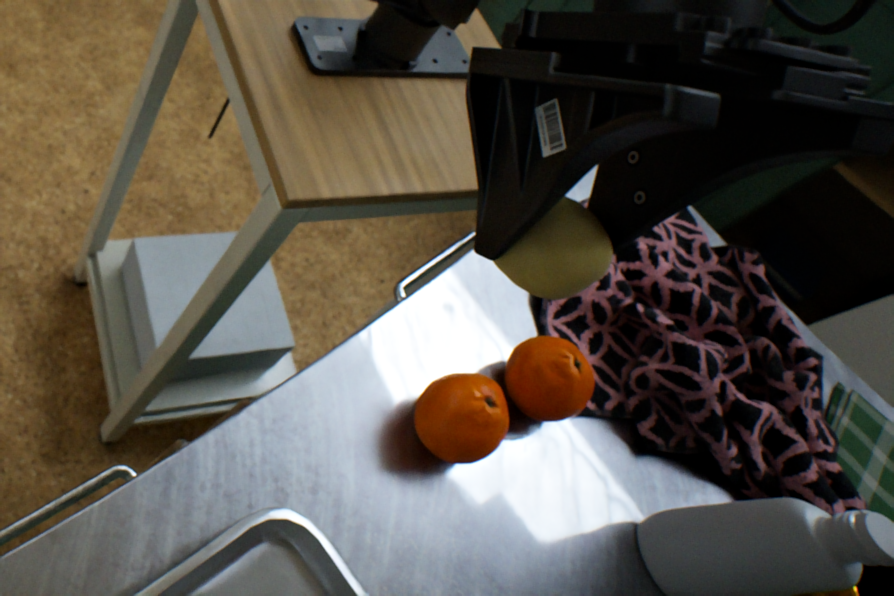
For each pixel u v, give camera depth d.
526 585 0.391
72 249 1.479
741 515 0.354
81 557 0.369
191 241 1.240
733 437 0.451
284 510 0.382
